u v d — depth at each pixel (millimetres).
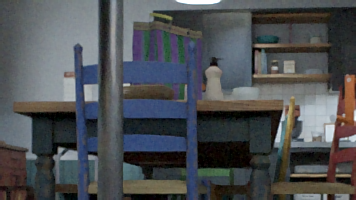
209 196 2547
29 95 6760
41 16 6754
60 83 6738
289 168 5941
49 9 6748
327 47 6335
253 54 6605
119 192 993
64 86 6734
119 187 993
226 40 6300
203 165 4392
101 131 989
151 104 2157
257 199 2381
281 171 3323
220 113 2395
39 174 2438
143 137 2173
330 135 6457
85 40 6722
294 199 6095
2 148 5931
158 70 2139
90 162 6704
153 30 2638
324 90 6546
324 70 6557
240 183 5970
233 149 3275
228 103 2315
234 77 6294
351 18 6221
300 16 6312
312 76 6296
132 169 6675
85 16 6723
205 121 2408
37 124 2432
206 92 2400
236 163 4394
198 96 2790
